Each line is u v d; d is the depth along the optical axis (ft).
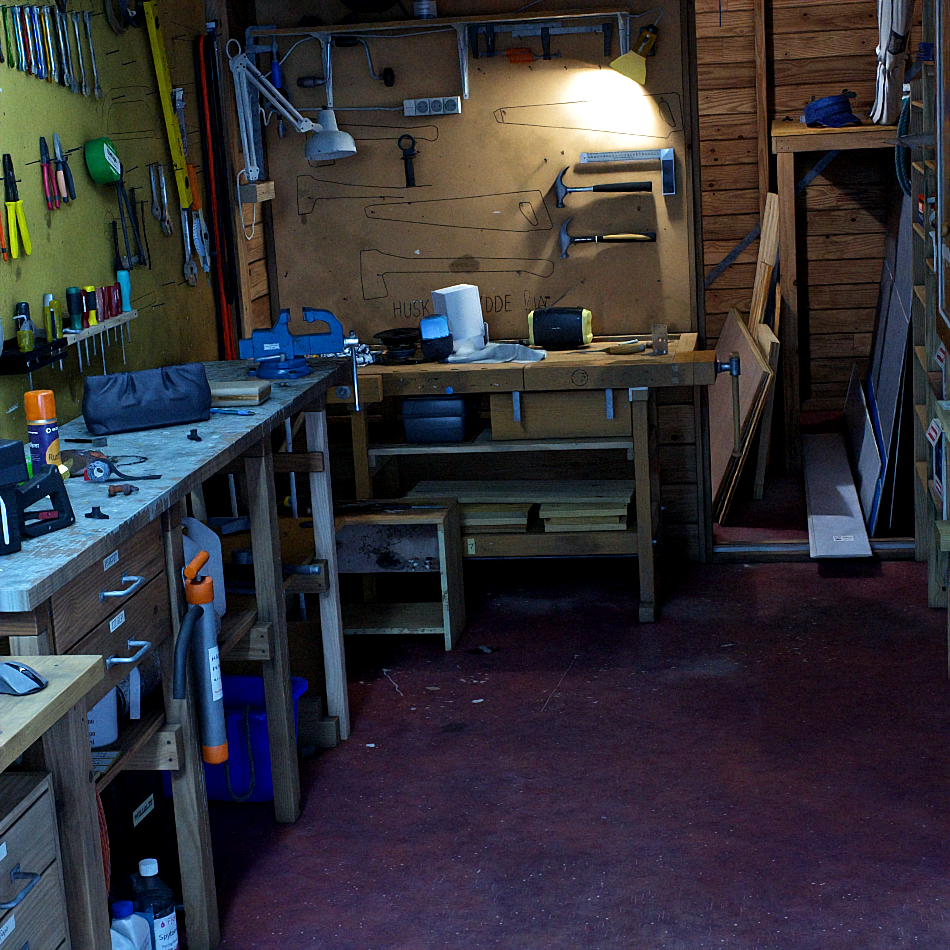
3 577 10.010
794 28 29.673
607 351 19.940
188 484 12.380
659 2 20.530
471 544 19.958
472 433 20.335
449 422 19.835
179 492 12.193
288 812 14.859
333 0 21.053
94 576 10.772
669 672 17.977
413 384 19.595
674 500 21.731
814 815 14.407
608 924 12.793
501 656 18.781
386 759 16.139
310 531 17.055
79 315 14.398
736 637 18.932
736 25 29.796
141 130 16.546
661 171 20.914
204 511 18.874
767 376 23.264
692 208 20.937
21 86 13.940
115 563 11.113
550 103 20.937
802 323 30.635
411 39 21.016
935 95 16.111
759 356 24.559
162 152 17.095
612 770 15.574
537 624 19.787
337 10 21.070
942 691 16.989
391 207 21.454
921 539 21.246
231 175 19.414
